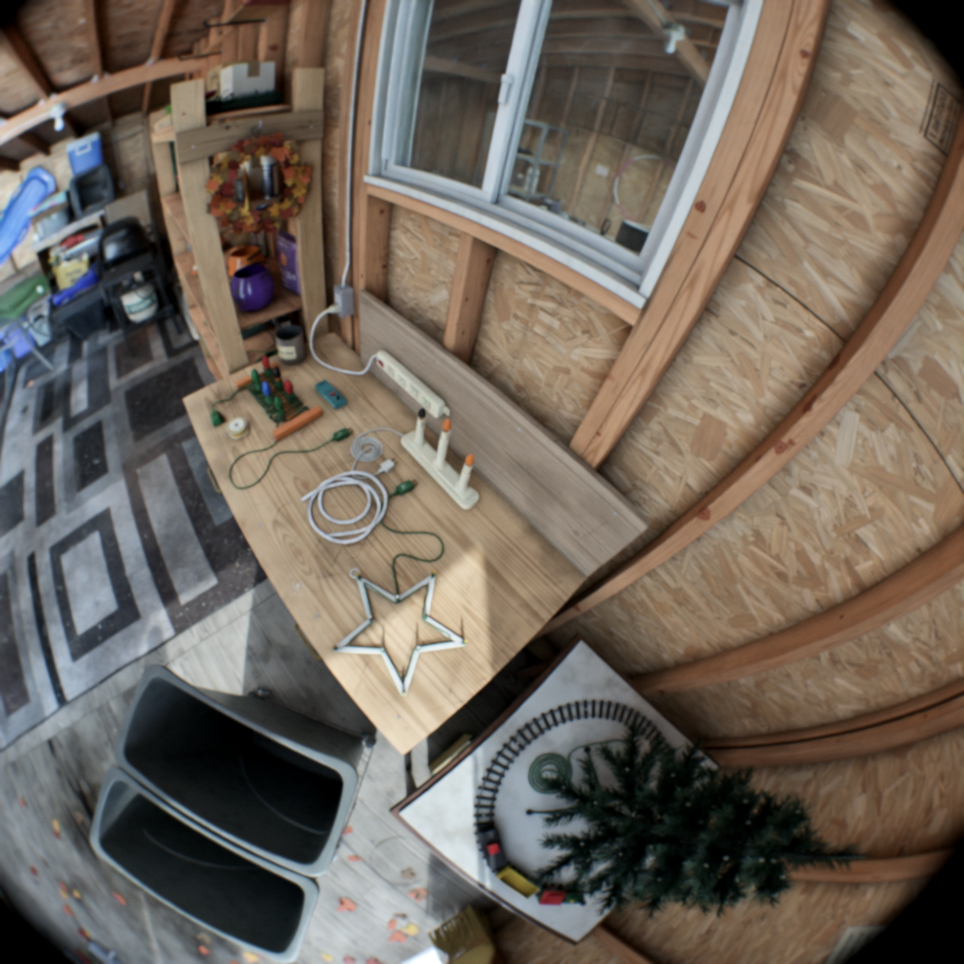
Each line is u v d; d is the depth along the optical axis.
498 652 0.773
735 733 0.831
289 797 0.674
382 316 1.037
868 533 0.386
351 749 0.812
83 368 2.096
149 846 0.339
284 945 0.229
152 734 0.506
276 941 0.236
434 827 0.613
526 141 3.201
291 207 0.911
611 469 0.829
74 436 1.713
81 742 0.769
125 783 0.378
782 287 0.378
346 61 0.575
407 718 0.656
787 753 0.569
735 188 0.304
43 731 0.689
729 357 0.504
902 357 0.259
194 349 2.379
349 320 1.251
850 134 0.161
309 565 0.829
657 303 0.484
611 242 0.542
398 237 0.964
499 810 0.656
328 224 1.198
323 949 0.498
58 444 1.644
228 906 0.289
